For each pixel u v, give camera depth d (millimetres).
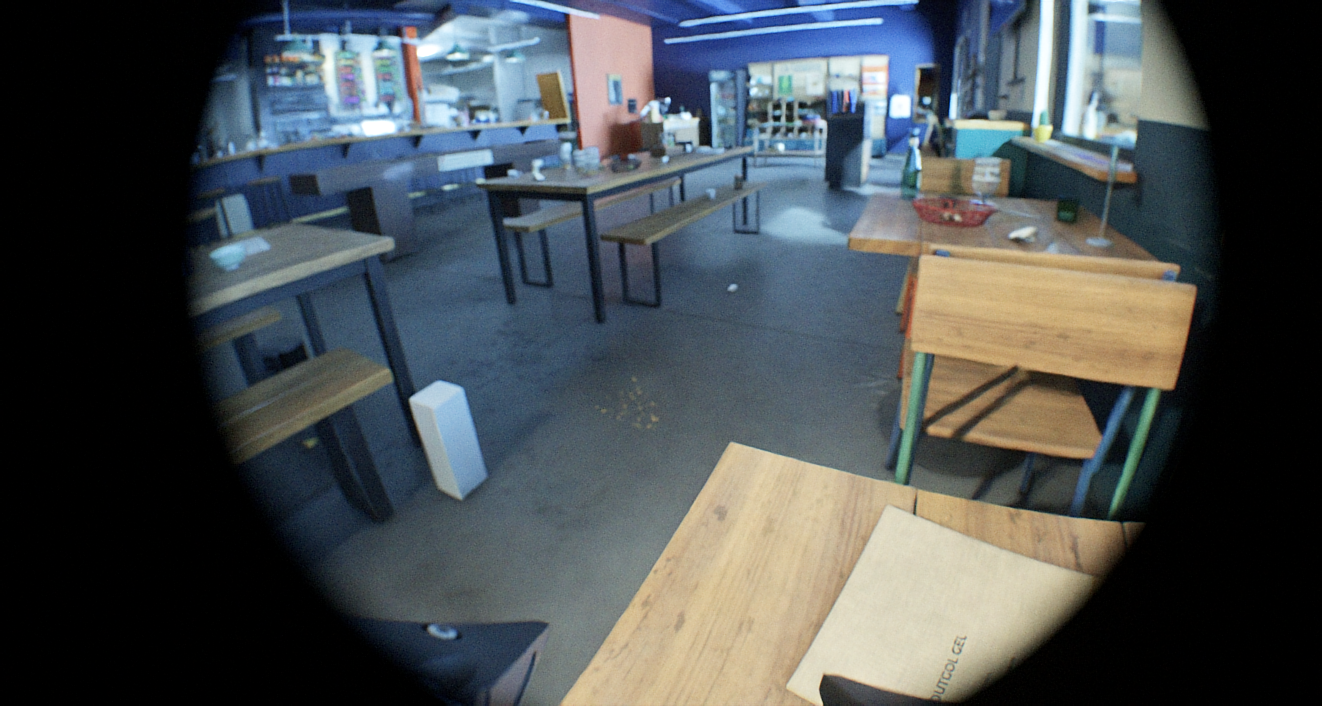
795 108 10135
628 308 2590
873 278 2893
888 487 374
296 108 6370
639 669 242
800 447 1462
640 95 11381
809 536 333
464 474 1276
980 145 2536
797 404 1684
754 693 226
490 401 1758
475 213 5510
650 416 1650
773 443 1488
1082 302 564
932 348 668
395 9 6772
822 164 8917
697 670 241
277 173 4516
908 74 9287
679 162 3045
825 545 324
